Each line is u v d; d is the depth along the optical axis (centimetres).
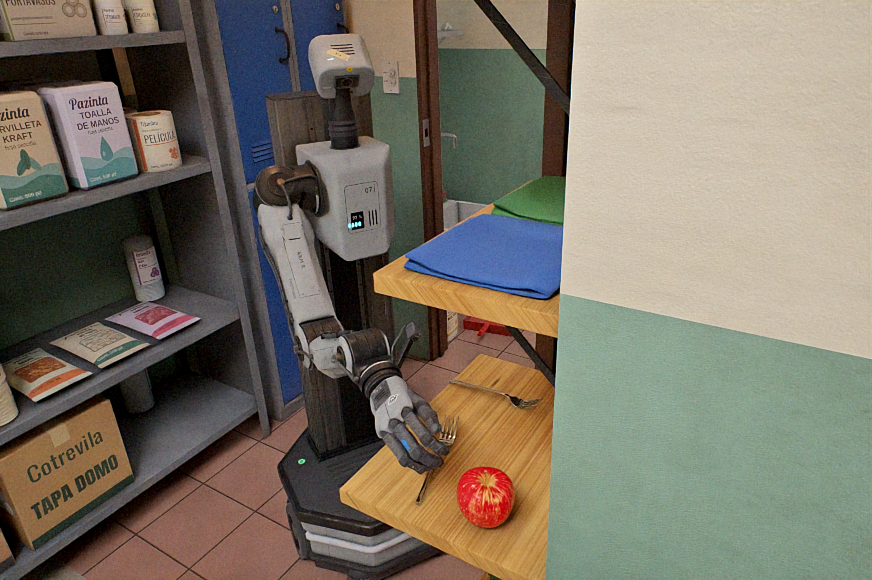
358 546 159.8
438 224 250.6
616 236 52.0
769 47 41.3
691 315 51.1
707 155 45.8
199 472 213.0
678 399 54.7
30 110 142.8
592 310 55.9
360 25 227.6
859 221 42.3
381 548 159.5
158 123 170.0
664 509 59.9
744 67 42.5
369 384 89.8
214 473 212.3
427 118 230.9
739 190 45.6
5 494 157.8
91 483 174.6
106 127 158.3
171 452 198.7
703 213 47.6
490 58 339.7
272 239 125.8
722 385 52.0
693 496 57.6
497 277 65.3
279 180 126.1
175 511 197.0
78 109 151.6
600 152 50.0
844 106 40.3
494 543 80.9
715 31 42.6
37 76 182.0
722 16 42.1
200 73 175.3
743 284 48.0
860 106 39.9
